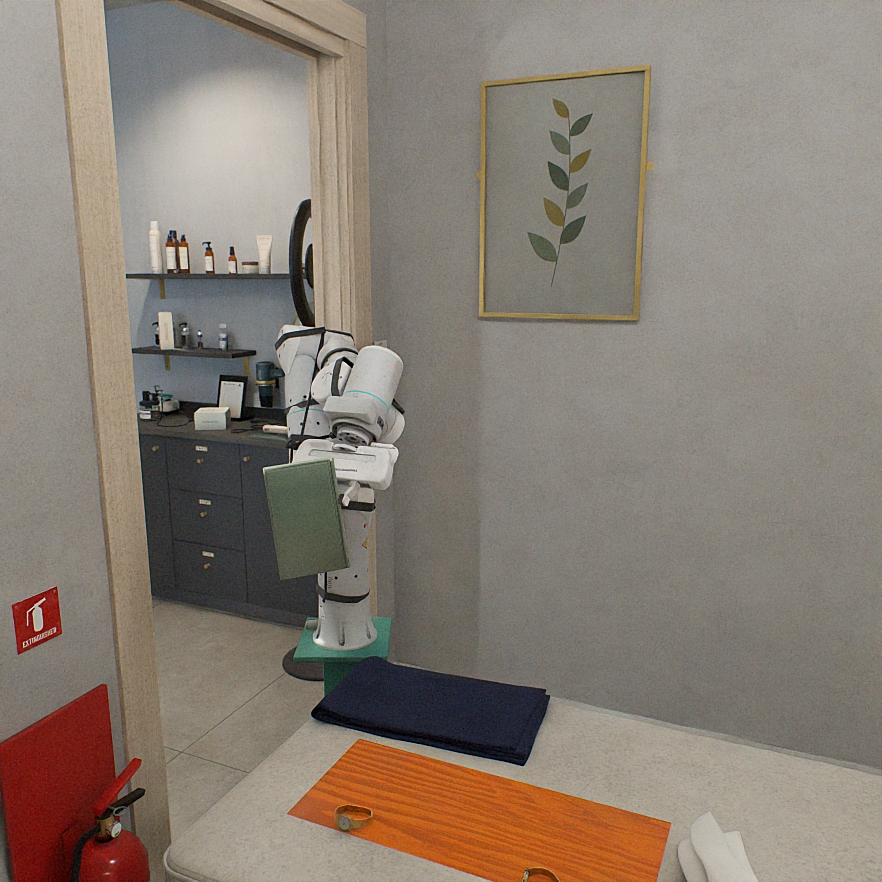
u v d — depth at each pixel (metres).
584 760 1.457
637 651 2.578
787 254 2.183
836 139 2.085
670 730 1.564
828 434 2.226
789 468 2.284
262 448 3.293
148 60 3.648
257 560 3.417
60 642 1.582
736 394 2.305
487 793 1.364
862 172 2.075
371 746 1.499
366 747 1.496
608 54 2.275
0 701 1.471
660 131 2.256
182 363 3.902
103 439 1.620
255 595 3.459
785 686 2.405
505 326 2.554
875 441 2.181
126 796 1.614
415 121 2.549
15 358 1.439
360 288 2.494
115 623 1.696
